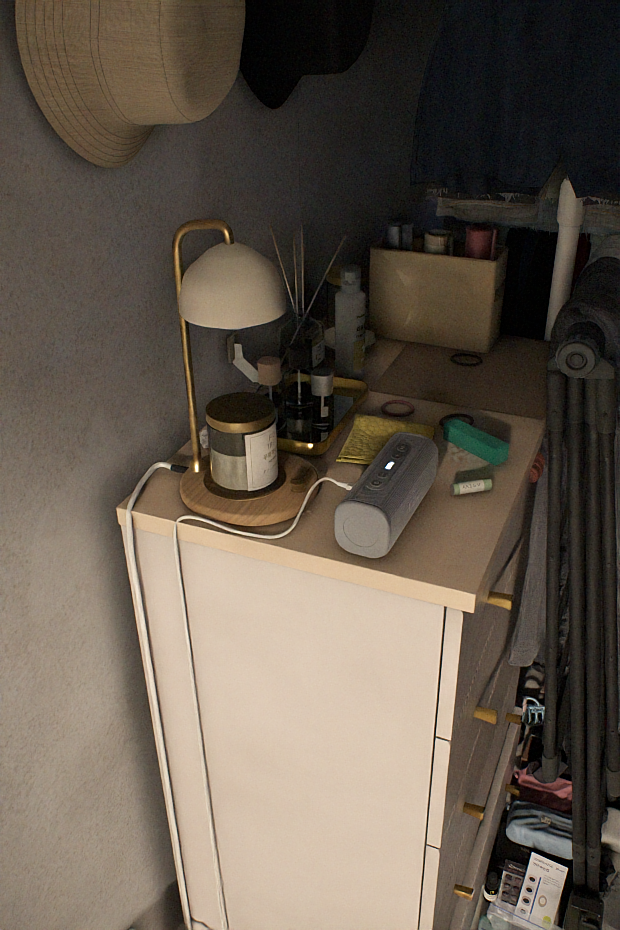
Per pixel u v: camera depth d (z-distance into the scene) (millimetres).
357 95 1551
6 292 823
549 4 1048
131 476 1092
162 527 1002
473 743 1226
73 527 997
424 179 1216
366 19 1181
